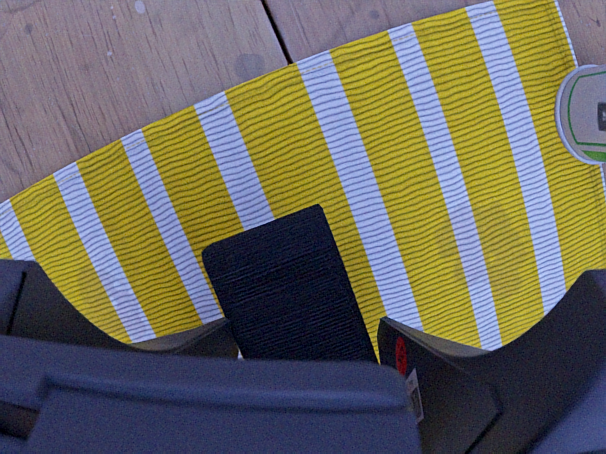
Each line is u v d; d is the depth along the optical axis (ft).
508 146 0.565
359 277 0.622
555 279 0.613
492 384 0.193
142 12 0.549
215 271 0.426
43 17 0.549
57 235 0.622
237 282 0.425
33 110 0.588
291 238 0.422
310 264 0.421
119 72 0.572
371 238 0.606
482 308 0.629
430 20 0.525
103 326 0.660
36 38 0.558
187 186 0.596
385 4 0.536
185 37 0.558
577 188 0.575
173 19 0.551
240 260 0.425
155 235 0.616
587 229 0.591
